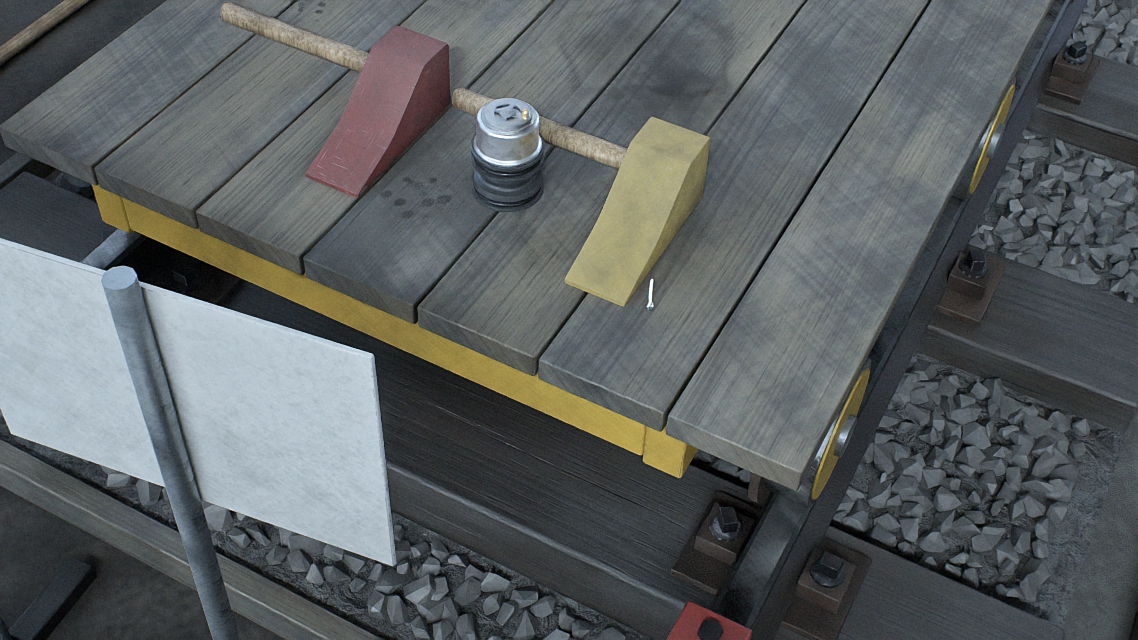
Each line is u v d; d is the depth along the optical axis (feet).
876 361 6.232
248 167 5.617
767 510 5.657
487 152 5.315
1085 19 9.485
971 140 5.893
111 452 4.052
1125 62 9.142
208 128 5.779
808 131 5.899
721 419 4.788
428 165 5.663
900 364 6.678
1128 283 7.515
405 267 5.250
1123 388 6.753
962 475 6.603
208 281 6.839
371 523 3.796
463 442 6.387
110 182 5.596
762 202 5.575
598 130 5.856
